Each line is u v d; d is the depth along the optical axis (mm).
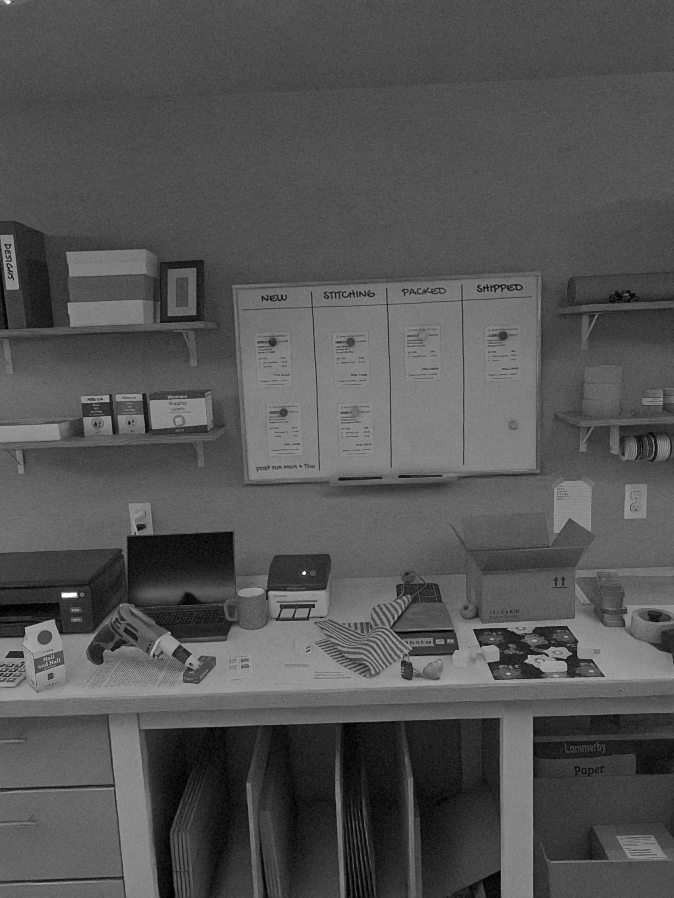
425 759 2393
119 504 2306
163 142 2122
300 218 2153
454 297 2171
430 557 2323
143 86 2007
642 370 2216
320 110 2102
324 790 2416
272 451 2255
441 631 1807
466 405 2225
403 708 1652
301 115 2105
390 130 2109
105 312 2003
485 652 1687
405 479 2211
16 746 1674
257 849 1824
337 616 2010
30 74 1890
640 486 2271
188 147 2123
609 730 2069
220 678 1669
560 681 1591
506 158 2118
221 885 2075
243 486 2291
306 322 2189
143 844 1712
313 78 1999
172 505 2304
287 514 2305
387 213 2147
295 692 1591
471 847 2059
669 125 2098
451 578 2281
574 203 2137
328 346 2200
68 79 1934
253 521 2310
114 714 1658
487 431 2238
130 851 1716
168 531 2319
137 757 1675
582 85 2083
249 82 2009
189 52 1787
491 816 2131
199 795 1964
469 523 2118
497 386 2214
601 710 1647
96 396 2101
